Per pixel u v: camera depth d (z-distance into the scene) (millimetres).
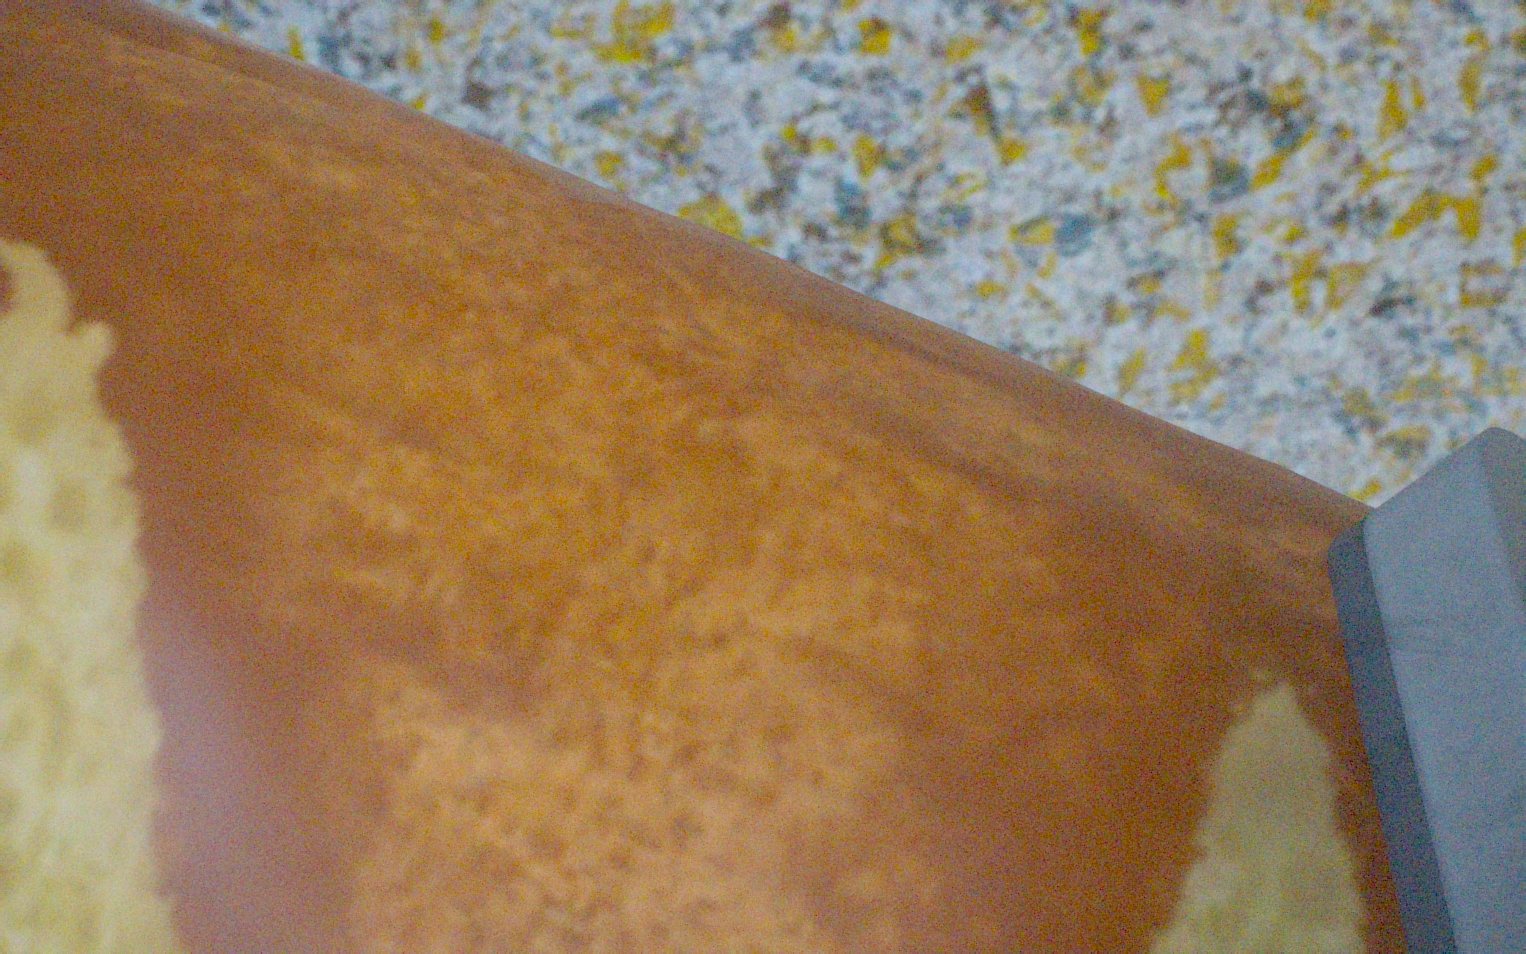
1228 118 290
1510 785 104
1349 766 125
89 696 116
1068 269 295
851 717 120
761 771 119
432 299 126
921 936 118
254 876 115
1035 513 128
